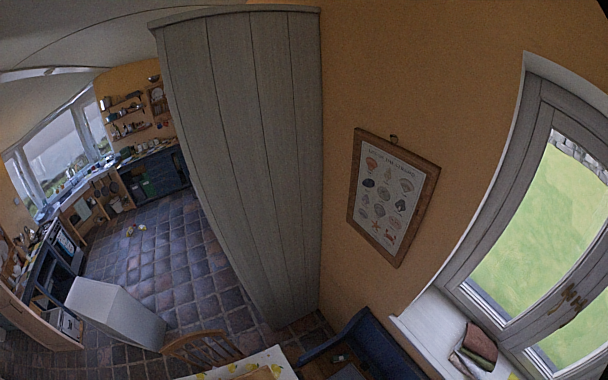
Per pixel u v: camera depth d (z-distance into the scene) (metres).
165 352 0.667
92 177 2.290
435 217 0.398
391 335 0.693
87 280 0.997
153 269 2.012
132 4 0.482
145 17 0.715
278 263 0.977
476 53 0.189
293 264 1.049
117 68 2.091
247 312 1.656
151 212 2.936
